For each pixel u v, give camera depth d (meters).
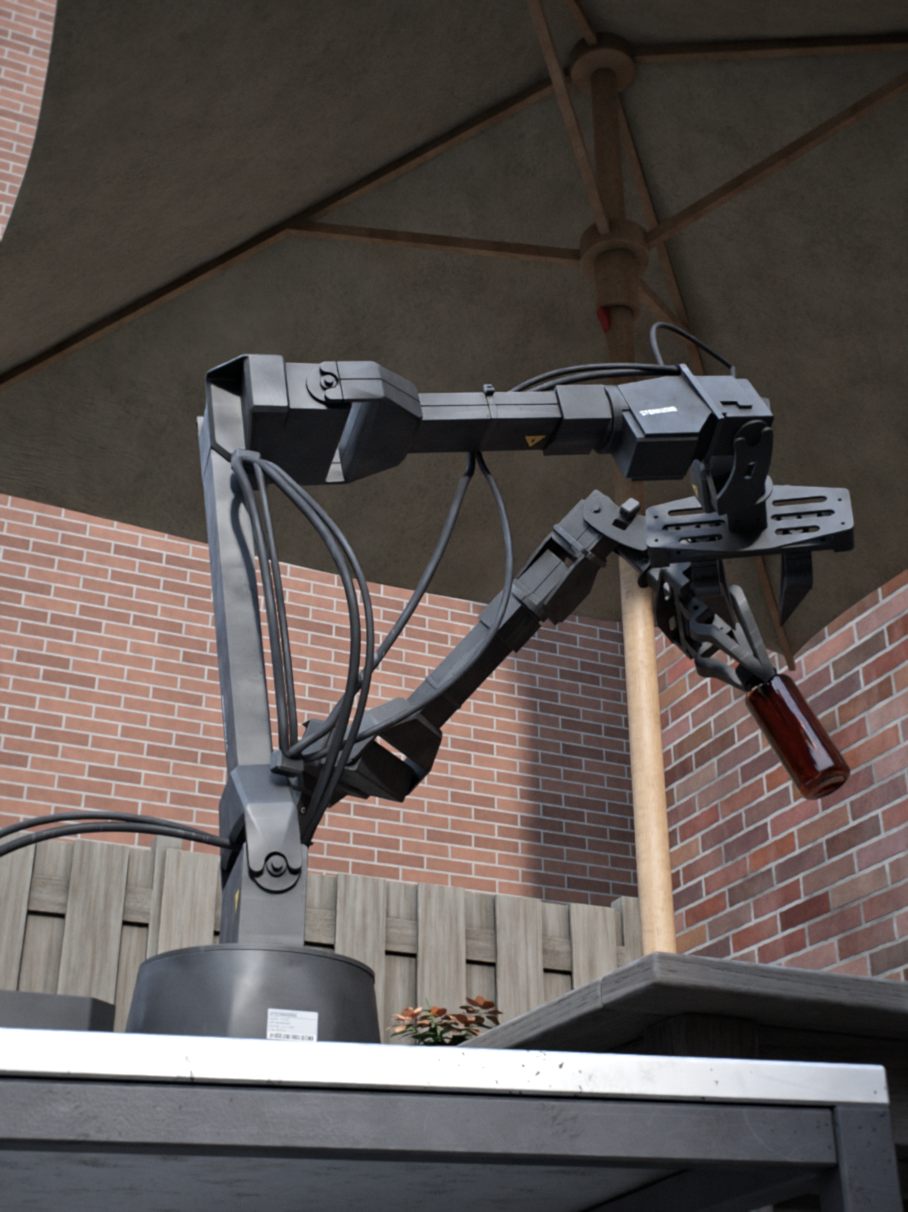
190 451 2.564
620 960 4.447
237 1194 0.847
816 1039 1.033
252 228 2.358
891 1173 0.595
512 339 2.571
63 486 2.577
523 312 2.554
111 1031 0.744
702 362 2.732
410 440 0.987
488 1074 0.580
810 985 0.969
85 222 2.035
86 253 2.123
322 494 2.627
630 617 1.873
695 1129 0.588
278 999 0.745
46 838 0.823
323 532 0.851
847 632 3.883
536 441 1.027
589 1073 0.588
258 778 0.824
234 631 0.875
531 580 1.359
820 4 2.030
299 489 0.875
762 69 2.254
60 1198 0.862
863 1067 0.612
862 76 2.185
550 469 2.725
